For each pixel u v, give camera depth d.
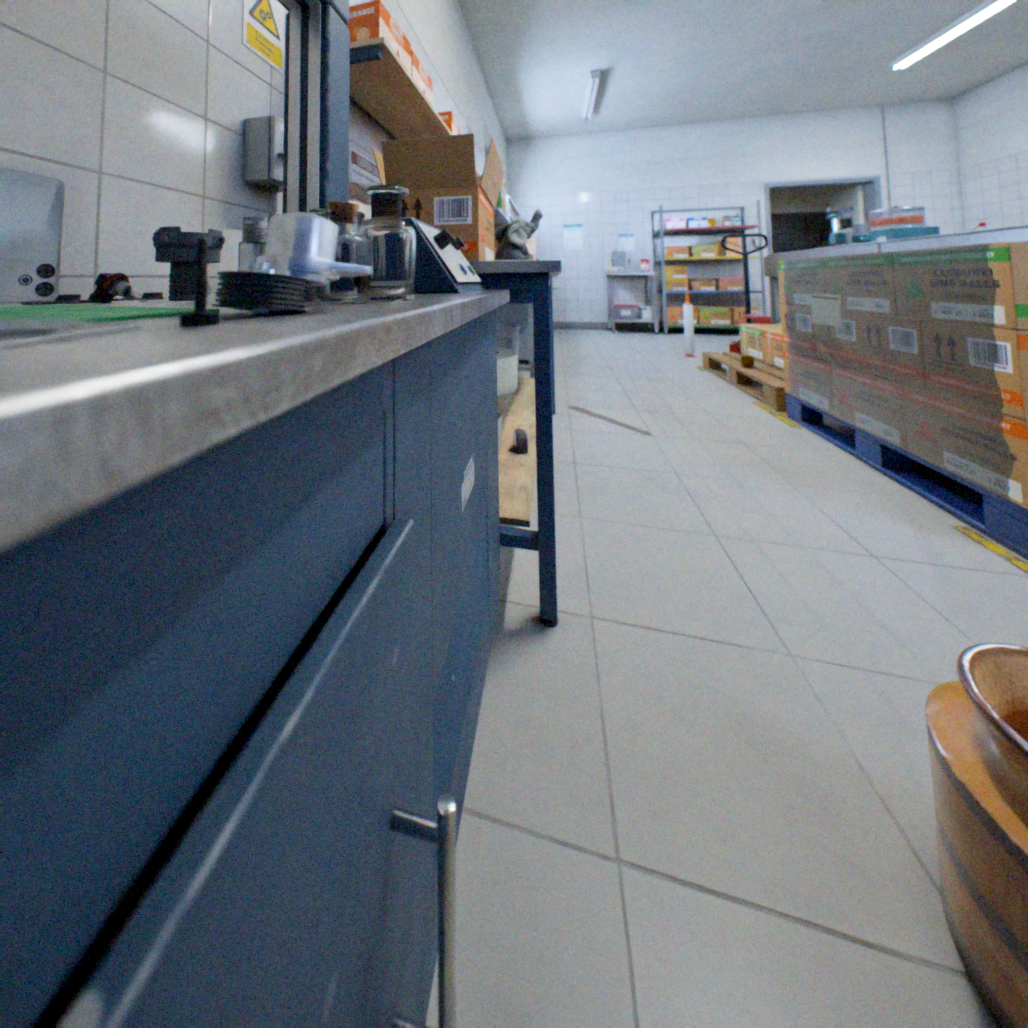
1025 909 0.392
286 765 0.167
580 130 6.276
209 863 0.131
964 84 4.891
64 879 0.107
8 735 0.097
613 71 4.500
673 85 4.841
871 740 0.673
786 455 1.751
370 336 0.226
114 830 0.119
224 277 0.250
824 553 1.128
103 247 0.657
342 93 0.699
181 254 0.480
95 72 0.652
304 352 0.166
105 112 0.665
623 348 4.476
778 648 0.841
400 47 1.322
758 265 5.709
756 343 3.145
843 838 0.556
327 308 0.328
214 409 0.122
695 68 4.454
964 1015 0.422
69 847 0.108
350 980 0.211
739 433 2.003
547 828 0.569
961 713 0.503
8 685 0.097
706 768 0.637
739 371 2.787
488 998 0.435
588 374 3.273
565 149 6.482
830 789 0.609
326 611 0.315
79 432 0.088
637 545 1.170
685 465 1.667
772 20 3.634
